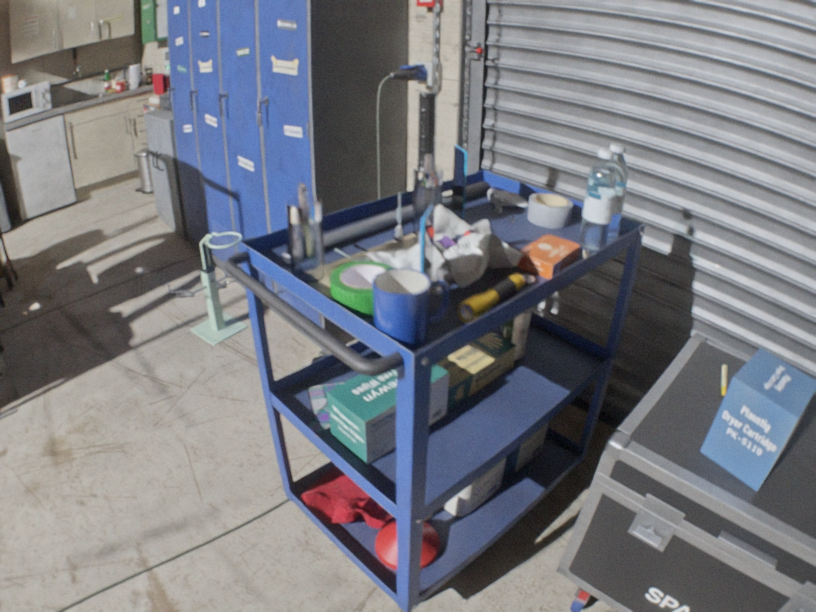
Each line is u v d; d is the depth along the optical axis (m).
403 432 0.788
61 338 2.232
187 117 2.594
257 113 1.990
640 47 1.312
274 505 1.508
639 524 0.910
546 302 1.939
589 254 1.067
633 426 0.941
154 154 3.148
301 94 1.729
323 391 1.237
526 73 1.646
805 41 0.927
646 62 1.315
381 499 0.940
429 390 0.757
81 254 3.085
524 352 1.363
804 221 1.113
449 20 1.691
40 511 1.345
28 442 1.609
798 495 0.733
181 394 1.941
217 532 1.397
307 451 1.719
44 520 1.317
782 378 0.764
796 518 0.689
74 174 3.867
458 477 1.012
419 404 0.754
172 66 2.575
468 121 1.879
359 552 1.231
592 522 1.011
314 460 1.684
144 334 2.293
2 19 3.130
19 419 1.709
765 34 1.007
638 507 0.903
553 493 1.556
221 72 2.136
